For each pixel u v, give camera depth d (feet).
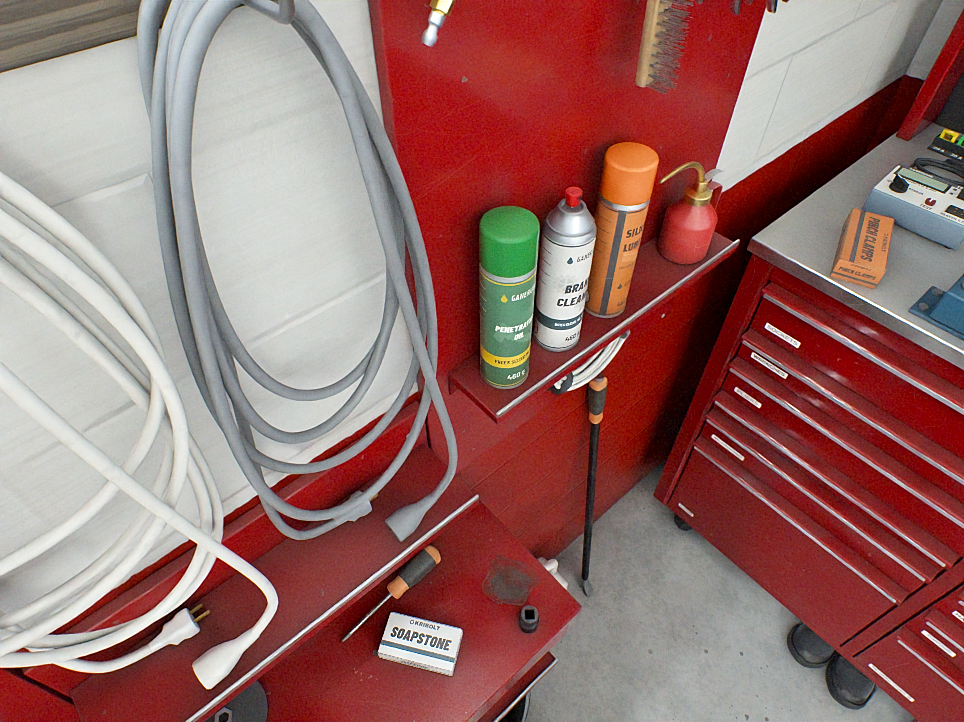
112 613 2.208
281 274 1.912
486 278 2.272
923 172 3.842
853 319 3.538
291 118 1.639
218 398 1.582
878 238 3.479
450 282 2.405
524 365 2.640
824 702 5.401
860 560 4.401
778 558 5.114
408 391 2.425
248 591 2.519
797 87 3.657
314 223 1.884
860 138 5.040
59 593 1.800
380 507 2.763
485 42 1.848
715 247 3.332
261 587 2.151
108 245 1.510
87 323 1.357
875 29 3.941
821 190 4.016
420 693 2.861
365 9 1.602
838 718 5.320
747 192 4.079
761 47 3.097
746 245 4.676
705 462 5.217
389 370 2.570
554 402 3.938
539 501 4.886
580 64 2.184
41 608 1.777
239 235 1.736
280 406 2.252
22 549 1.487
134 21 1.250
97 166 1.394
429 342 2.157
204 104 1.471
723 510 5.358
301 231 1.869
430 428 2.953
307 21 1.174
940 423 3.451
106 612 2.210
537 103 2.151
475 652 2.977
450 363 2.740
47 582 1.995
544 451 4.323
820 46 3.545
